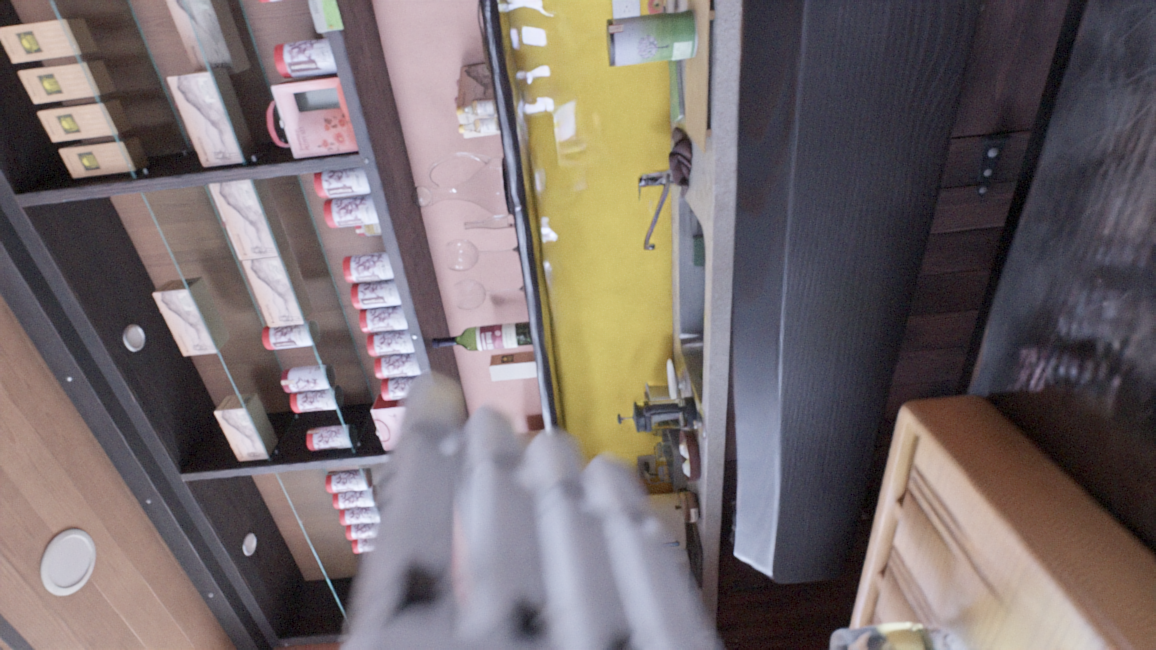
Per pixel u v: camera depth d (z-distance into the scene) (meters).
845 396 0.644
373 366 2.107
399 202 1.614
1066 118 0.385
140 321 1.849
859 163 0.513
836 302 0.584
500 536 0.117
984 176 1.290
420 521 0.108
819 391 0.640
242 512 2.278
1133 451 0.361
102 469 1.812
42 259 1.555
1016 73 1.186
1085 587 0.336
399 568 0.096
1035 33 1.149
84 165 1.478
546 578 0.114
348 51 1.332
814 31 0.460
